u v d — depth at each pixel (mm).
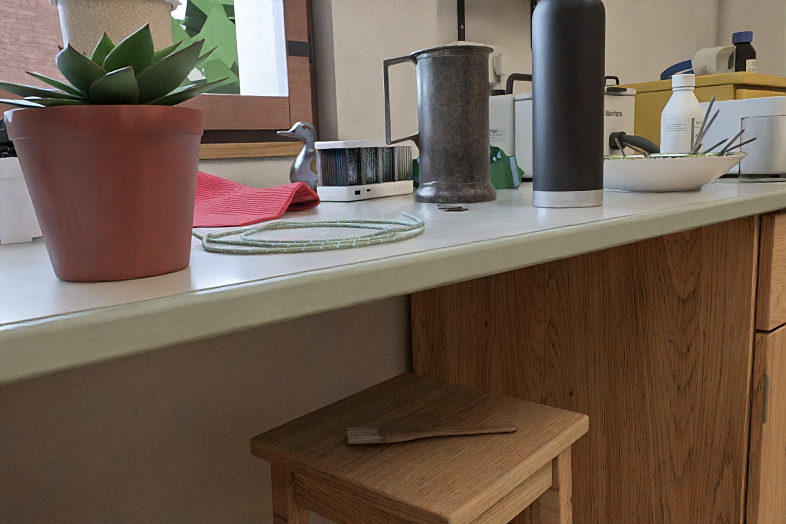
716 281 920
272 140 1244
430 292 1355
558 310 1125
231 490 1189
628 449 1060
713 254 918
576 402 1123
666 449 1011
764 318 890
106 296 321
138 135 344
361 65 1289
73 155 337
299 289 358
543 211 659
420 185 842
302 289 359
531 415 866
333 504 783
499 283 1214
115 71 323
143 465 1076
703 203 688
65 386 985
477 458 751
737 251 894
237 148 1119
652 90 1494
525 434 809
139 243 360
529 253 490
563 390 1140
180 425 1112
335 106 1263
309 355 1274
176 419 1107
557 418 853
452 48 779
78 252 355
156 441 1087
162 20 499
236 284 344
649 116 1507
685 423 982
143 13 484
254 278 354
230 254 446
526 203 761
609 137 1188
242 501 1207
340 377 1330
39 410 965
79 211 347
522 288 1176
